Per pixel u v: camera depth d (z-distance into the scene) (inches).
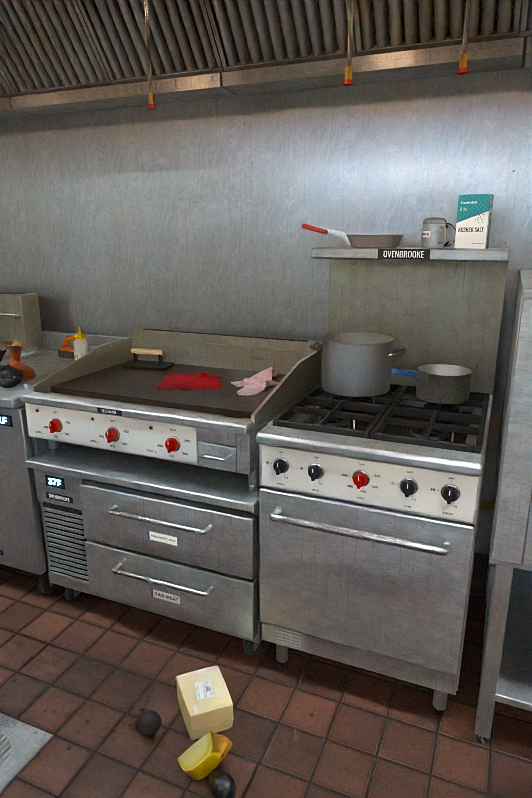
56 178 111.32
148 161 102.77
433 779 63.52
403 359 86.31
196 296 105.99
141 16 85.54
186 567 78.20
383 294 85.00
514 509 56.43
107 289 113.32
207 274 103.96
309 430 68.70
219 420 70.47
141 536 79.90
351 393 78.91
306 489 67.43
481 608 92.58
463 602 63.05
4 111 105.30
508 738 68.69
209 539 75.34
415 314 83.94
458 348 82.81
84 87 97.85
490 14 71.62
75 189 110.27
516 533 56.96
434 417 70.61
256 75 84.96
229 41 84.43
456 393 75.35
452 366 80.68
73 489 84.14
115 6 85.66
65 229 113.47
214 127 96.43
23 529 90.47
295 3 77.42
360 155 88.55
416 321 84.14
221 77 93.99
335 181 91.00
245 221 98.55
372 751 66.95
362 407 77.43
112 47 91.47
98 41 90.60
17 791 62.10
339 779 63.51
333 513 66.52
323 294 96.49
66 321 119.40
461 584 62.60
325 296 96.44
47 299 119.87
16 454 86.72
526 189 81.08
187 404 77.81
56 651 82.96
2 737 68.82
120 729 69.89
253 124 93.67
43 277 118.79
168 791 62.14
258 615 77.61
